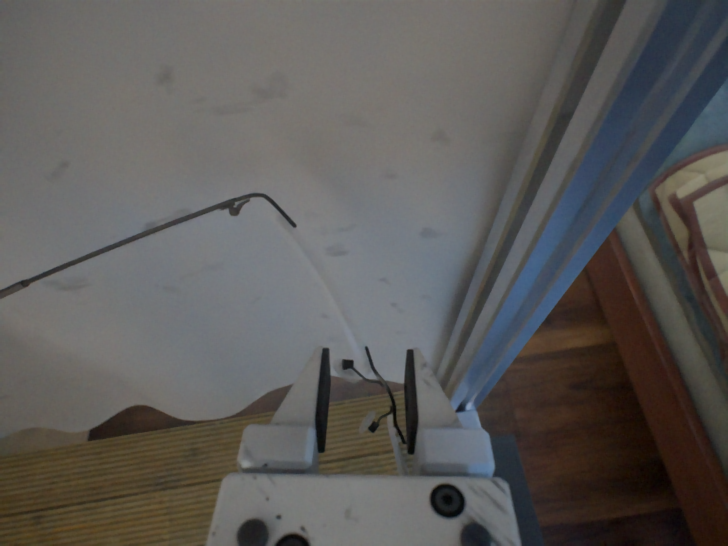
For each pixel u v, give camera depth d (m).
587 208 0.174
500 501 0.105
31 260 0.197
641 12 0.105
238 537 0.097
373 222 0.234
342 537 0.099
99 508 0.403
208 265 0.247
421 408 0.135
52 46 0.135
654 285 1.024
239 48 0.151
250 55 0.154
